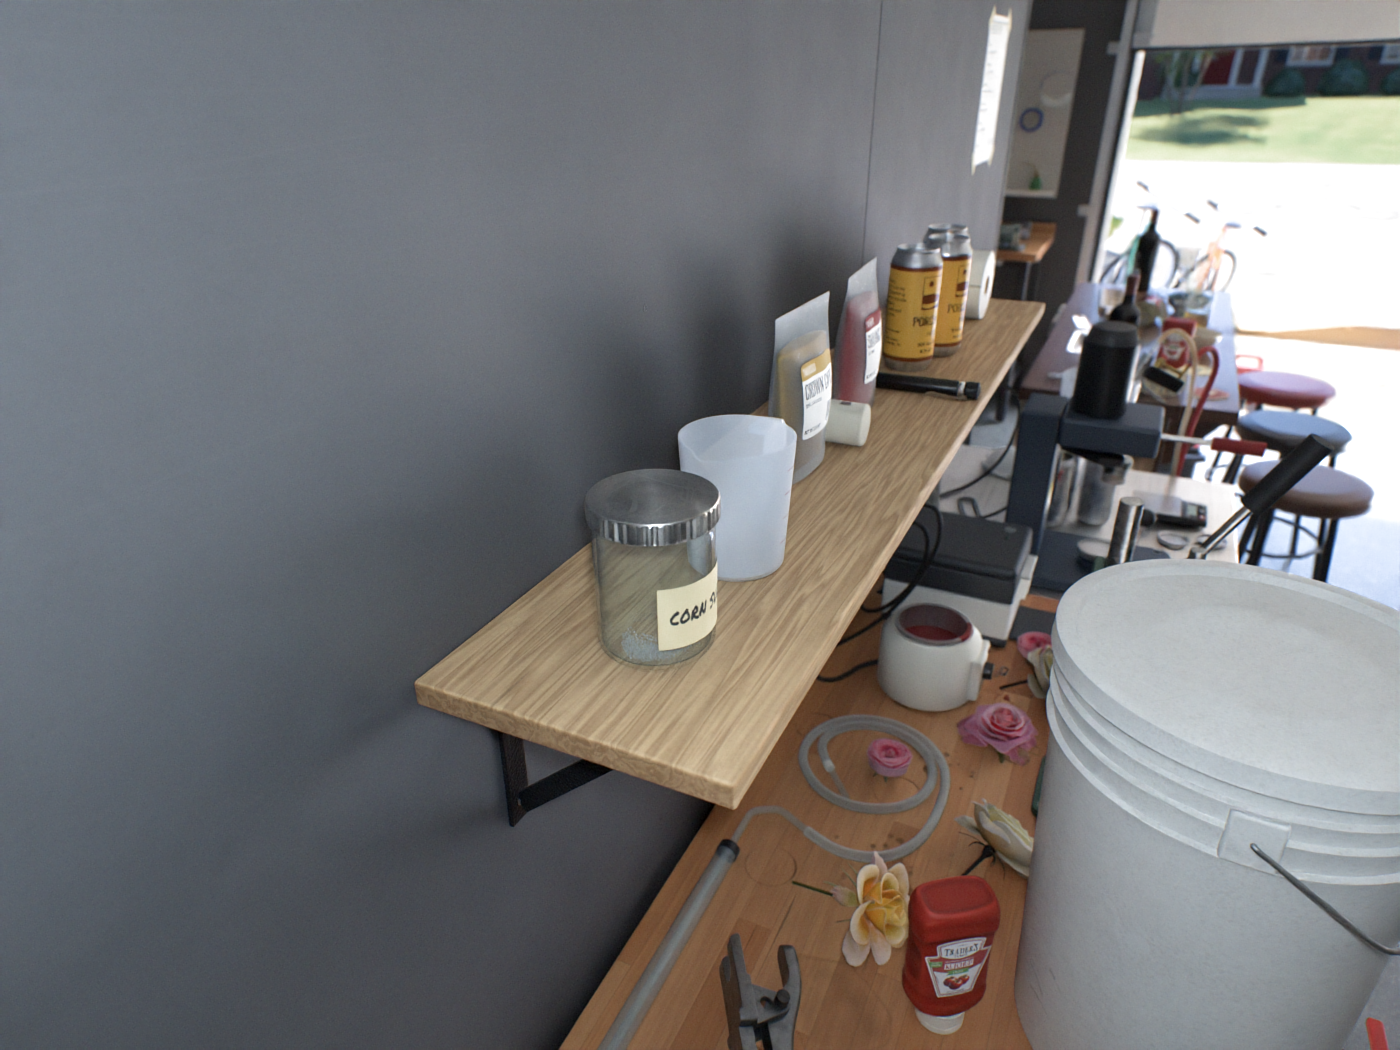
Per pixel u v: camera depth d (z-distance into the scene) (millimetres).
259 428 484
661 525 578
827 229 1231
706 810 1236
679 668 643
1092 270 5072
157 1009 500
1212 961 725
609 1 692
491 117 599
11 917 420
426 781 669
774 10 953
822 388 901
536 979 885
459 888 735
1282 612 815
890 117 1391
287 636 527
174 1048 515
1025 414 1725
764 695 616
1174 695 711
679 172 837
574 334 732
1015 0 2066
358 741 597
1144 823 706
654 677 635
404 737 637
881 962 1005
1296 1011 731
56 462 397
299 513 518
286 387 494
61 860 435
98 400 408
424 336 580
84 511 412
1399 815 633
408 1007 705
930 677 1355
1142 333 3154
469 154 587
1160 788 692
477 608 684
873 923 1009
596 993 981
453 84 563
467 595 670
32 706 408
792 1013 926
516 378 674
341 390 528
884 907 1008
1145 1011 780
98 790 444
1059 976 852
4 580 388
